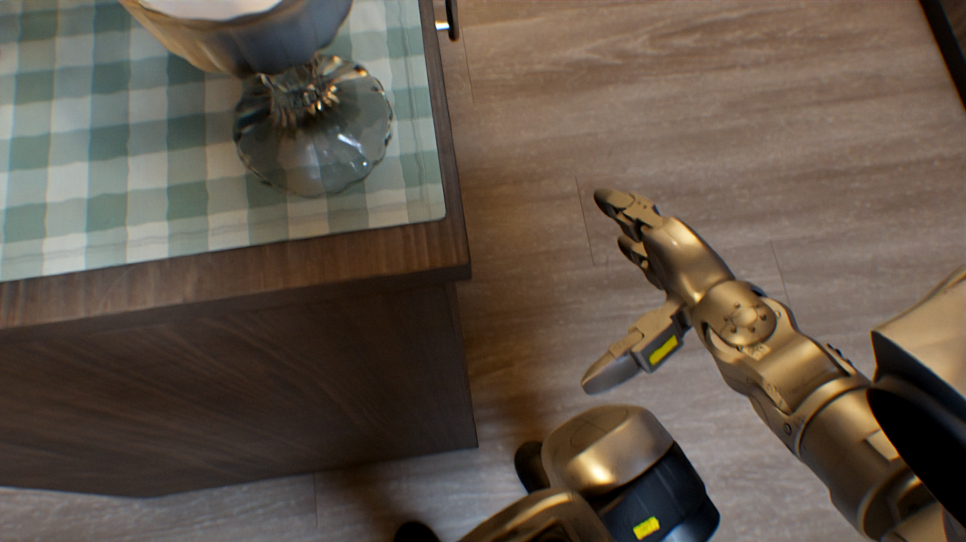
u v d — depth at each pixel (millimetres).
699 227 1374
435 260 389
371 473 1220
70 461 769
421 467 1224
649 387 1270
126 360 461
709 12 1543
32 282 385
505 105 1465
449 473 1220
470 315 1315
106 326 397
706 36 1523
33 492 1211
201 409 628
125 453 774
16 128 415
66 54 432
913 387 166
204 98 422
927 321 163
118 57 432
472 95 1474
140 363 472
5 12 442
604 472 542
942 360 153
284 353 501
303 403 670
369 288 403
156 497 1205
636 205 583
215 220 396
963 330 158
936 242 1364
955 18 1388
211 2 284
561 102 1468
